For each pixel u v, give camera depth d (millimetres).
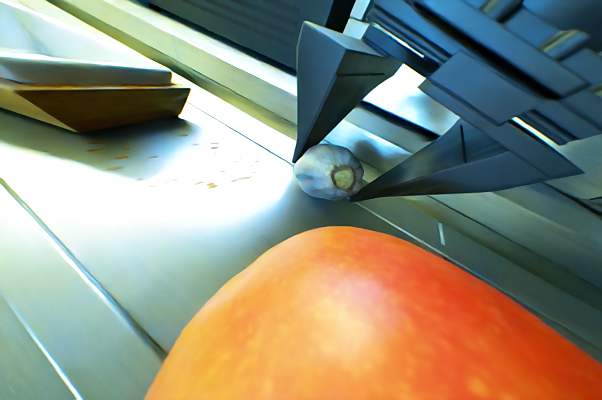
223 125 158
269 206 99
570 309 120
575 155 183
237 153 130
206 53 194
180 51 216
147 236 65
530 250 144
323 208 114
